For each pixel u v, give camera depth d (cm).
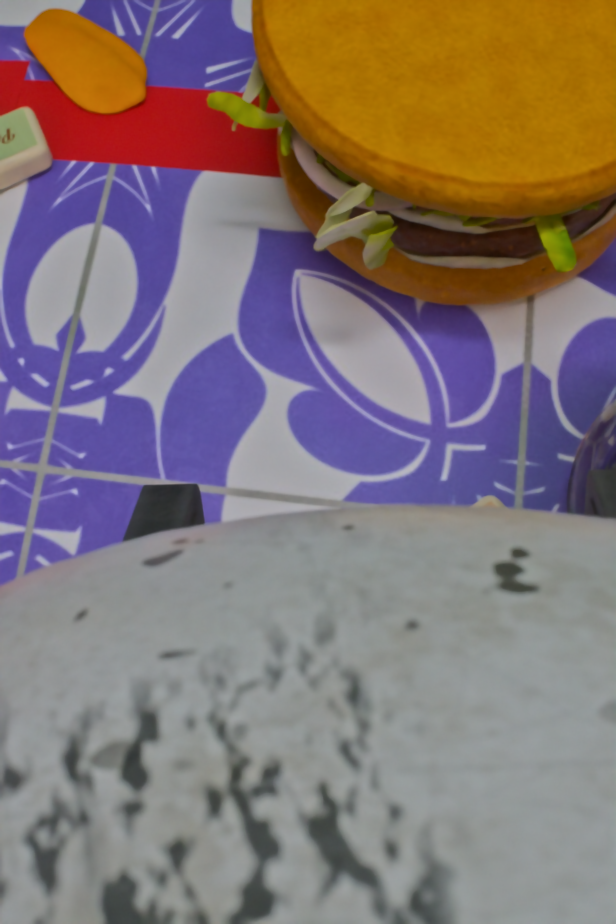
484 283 26.5
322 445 26.9
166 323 28.2
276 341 27.9
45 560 26.1
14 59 31.4
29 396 27.6
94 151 30.1
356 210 25.7
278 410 27.3
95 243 29.0
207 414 27.3
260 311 28.2
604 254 28.5
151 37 31.5
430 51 22.6
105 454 27.0
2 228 29.3
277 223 29.1
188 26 31.6
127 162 29.9
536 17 22.8
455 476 26.6
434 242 25.3
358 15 23.0
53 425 27.3
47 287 28.6
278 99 23.0
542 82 22.3
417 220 24.6
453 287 26.6
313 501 26.5
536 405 27.1
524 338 27.8
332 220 23.0
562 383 27.3
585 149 21.8
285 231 29.0
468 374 27.5
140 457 27.0
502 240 25.2
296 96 22.5
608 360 27.5
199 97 30.6
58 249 29.0
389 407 27.2
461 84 22.3
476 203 22.0
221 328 28.1
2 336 28.2
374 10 23.0
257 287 28.4
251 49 31.2
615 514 7.4
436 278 26.6
